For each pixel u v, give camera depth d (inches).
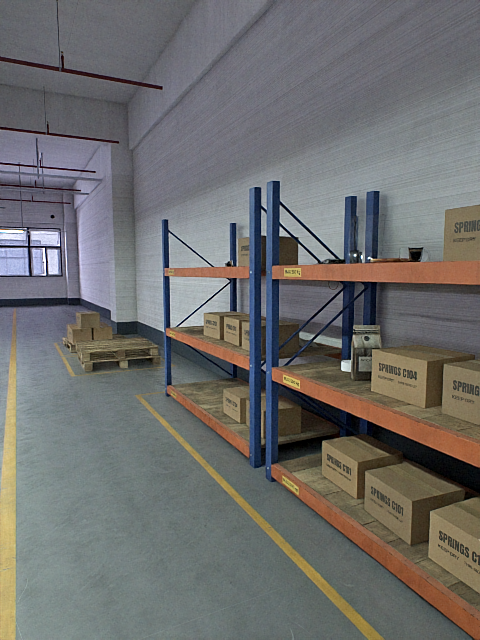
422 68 104.78
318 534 87.92
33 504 99.49
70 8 223.16
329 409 143.43
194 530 89.37
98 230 517.78
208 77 215.30
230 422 139.05
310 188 146.45
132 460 122.57
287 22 153.35
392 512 80.24
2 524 91.64
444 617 66.79
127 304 366.19
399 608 68.59
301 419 141.61
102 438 138.79
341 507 88.82
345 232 125.47
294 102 152.07
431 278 64.12
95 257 547.24
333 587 73.17
